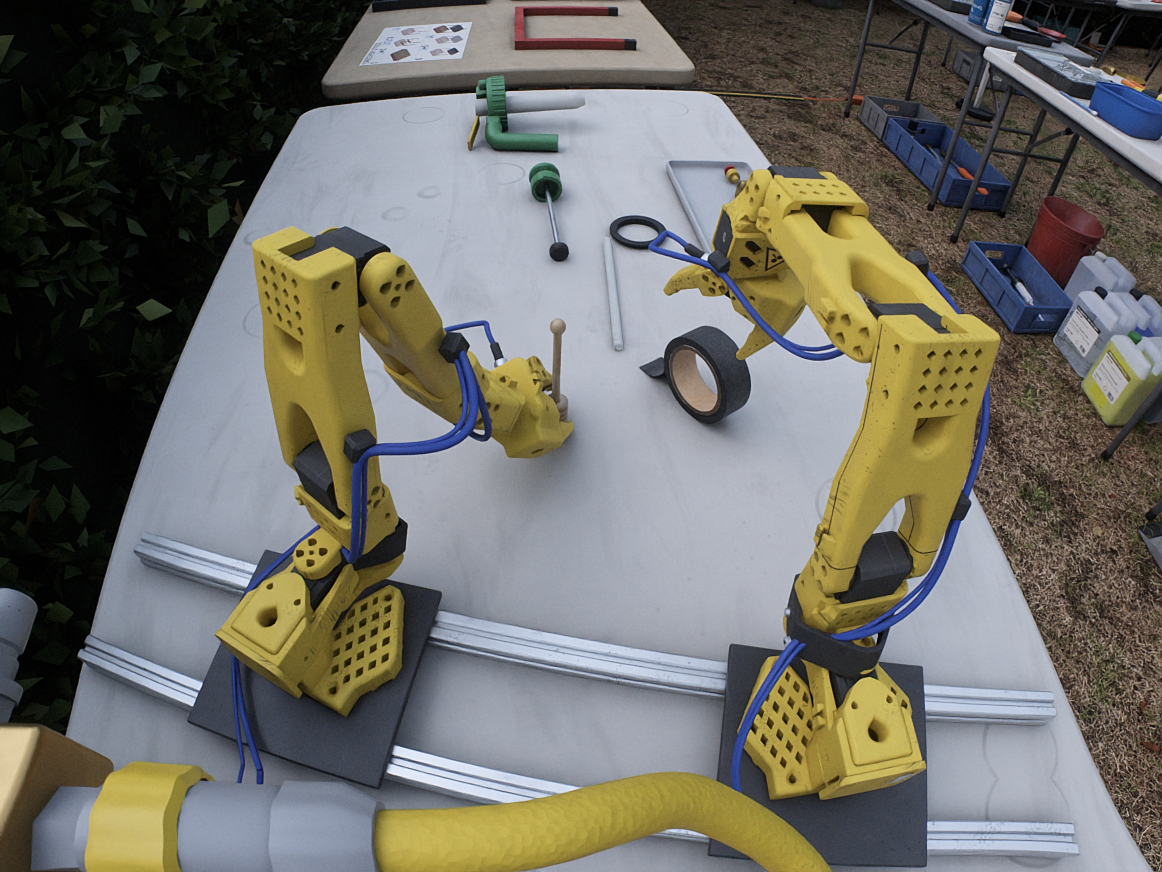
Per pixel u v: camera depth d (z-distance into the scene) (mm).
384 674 379
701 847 350
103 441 805
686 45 3589
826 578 306
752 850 181
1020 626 445
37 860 113
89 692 383
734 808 175
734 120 1022
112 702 381
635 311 672
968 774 372
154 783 121
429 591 432
